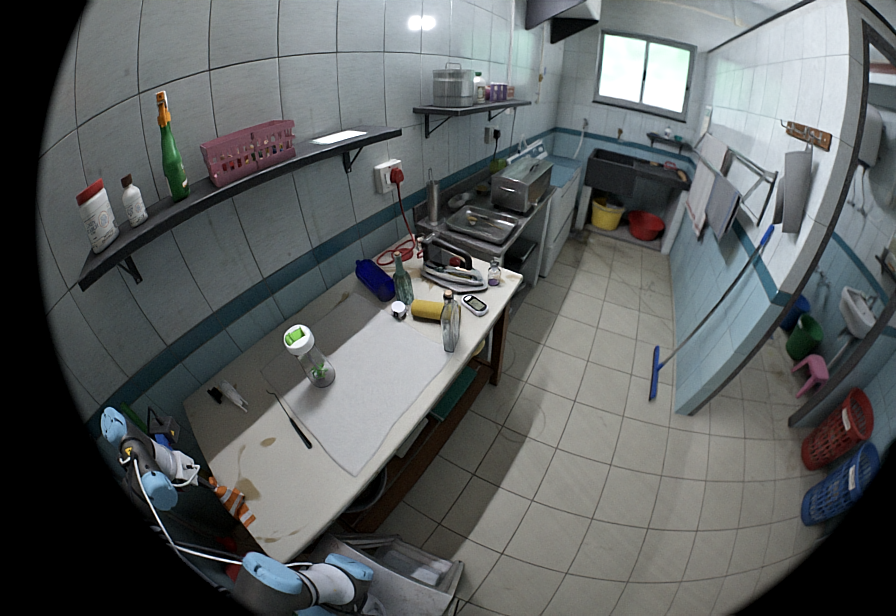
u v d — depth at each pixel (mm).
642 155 2780
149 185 269
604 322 1795
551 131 3004
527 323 1793
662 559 371
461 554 540
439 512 720
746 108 1151
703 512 522
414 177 1190
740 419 929
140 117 206
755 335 747
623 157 2865
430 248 953
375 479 706
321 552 200
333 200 831
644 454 931
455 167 1469
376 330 748
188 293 394
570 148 3164
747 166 1122
